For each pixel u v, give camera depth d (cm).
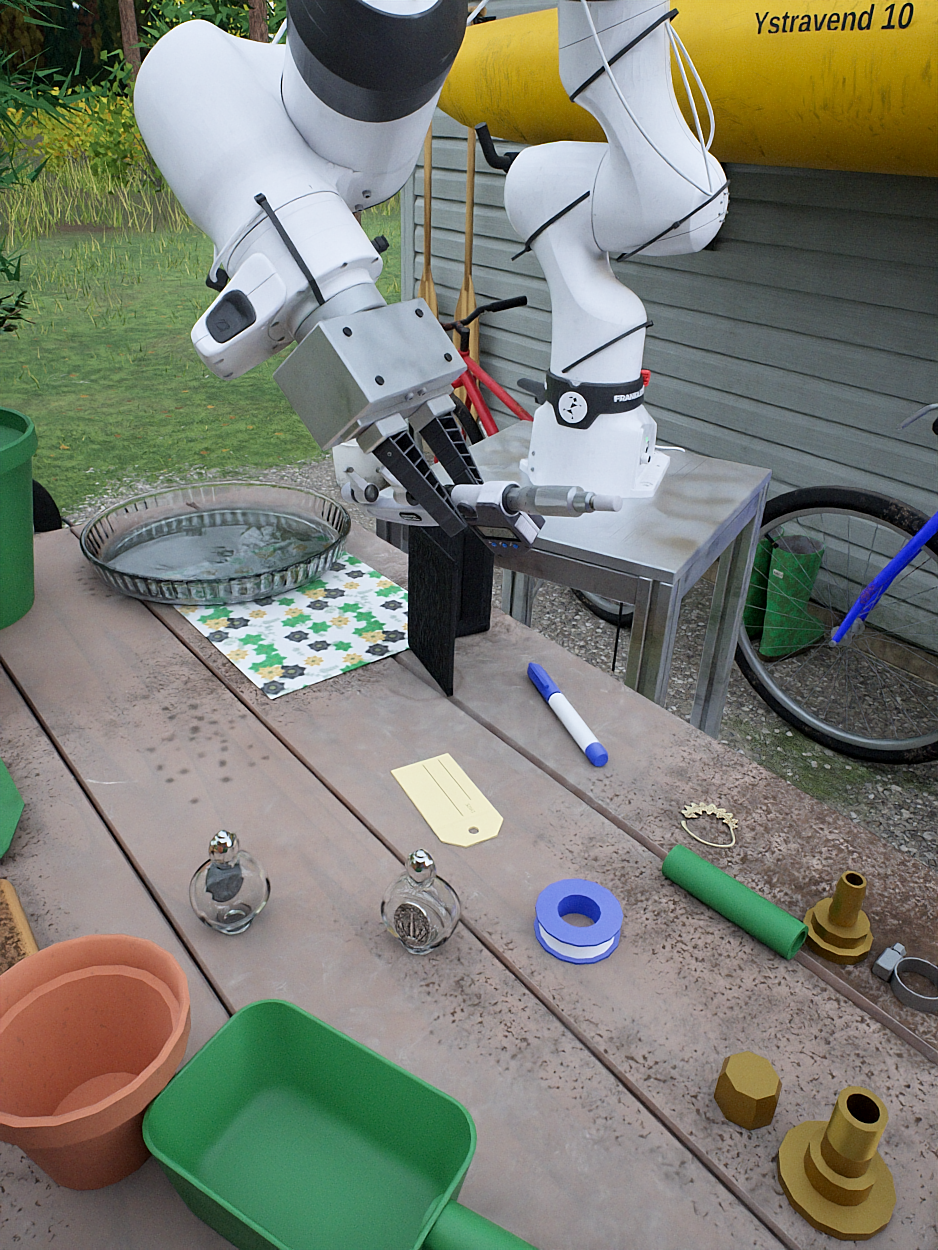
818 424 245.9
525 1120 44.0
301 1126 43.1
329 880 57.4
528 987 51.2
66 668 77.8
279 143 54.4
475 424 289.4
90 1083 44.3
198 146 53.4
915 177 209.0
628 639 258.1
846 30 138.9
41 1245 38.5
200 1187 35.5
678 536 102.8
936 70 131.7
